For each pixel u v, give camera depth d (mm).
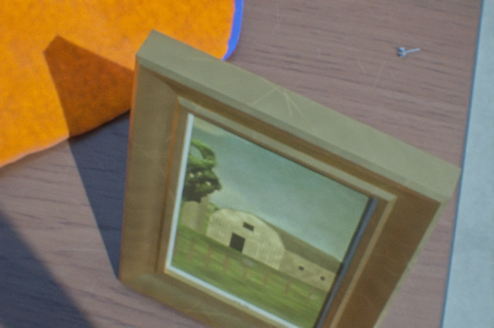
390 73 630
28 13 620
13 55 609
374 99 624
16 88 601
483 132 1415
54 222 596
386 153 412
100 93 609
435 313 582
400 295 585
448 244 595
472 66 633
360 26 640
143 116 450
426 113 622
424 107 623
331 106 622
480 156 1403
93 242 592
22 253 590
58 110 603
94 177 605
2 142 594
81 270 587
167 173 485
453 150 614
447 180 408
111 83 611
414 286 587
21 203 599
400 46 636
